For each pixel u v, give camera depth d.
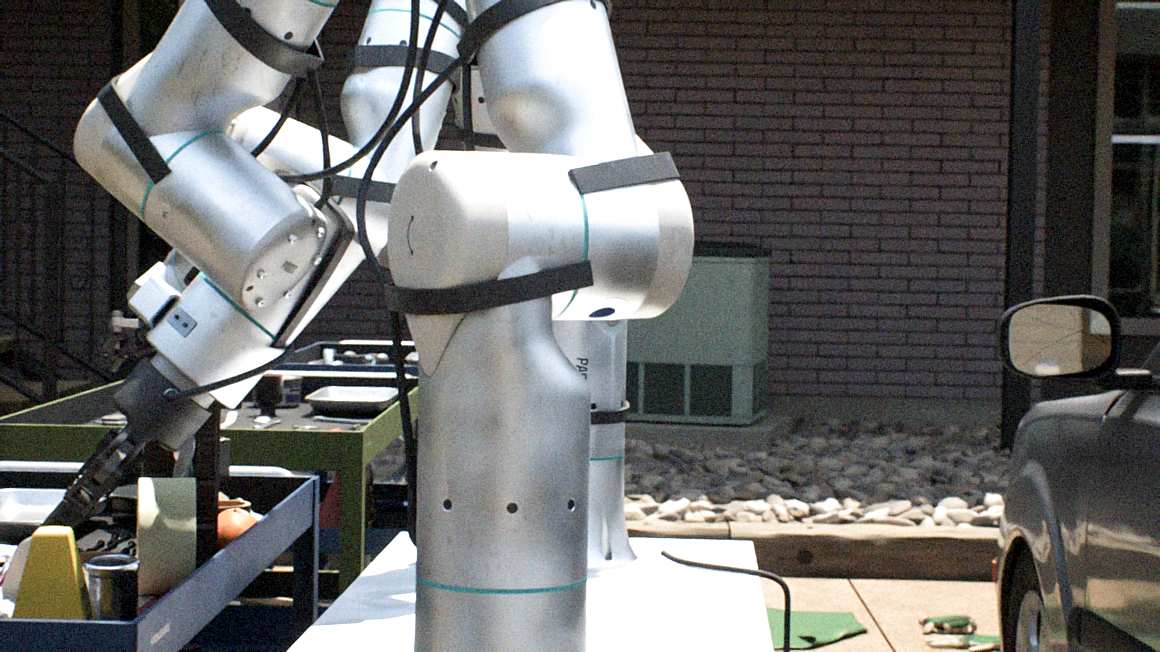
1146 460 2.946
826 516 6.328
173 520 1.772
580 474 1.422
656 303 1.467
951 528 6.248
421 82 1.656
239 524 1.993
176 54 1.611
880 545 6.131
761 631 1.872
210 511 1.971
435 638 1.409
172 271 1.925
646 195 1.441
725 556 2.299
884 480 7.381
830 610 5.600
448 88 2.015
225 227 1.600
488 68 1.495
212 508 1.971
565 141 1.459
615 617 1.926
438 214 1.376
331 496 4.392
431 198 1.385
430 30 1.664
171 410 1.691
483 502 1.389
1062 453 3.535
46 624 1.455
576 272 1.404
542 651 1.400
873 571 6.130
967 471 7.534
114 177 1.644
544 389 1.393
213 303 1.687
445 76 1.539
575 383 1.415
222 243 1.601
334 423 3.224
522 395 1.387
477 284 1.371
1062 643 3.396
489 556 1.390
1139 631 2.933
